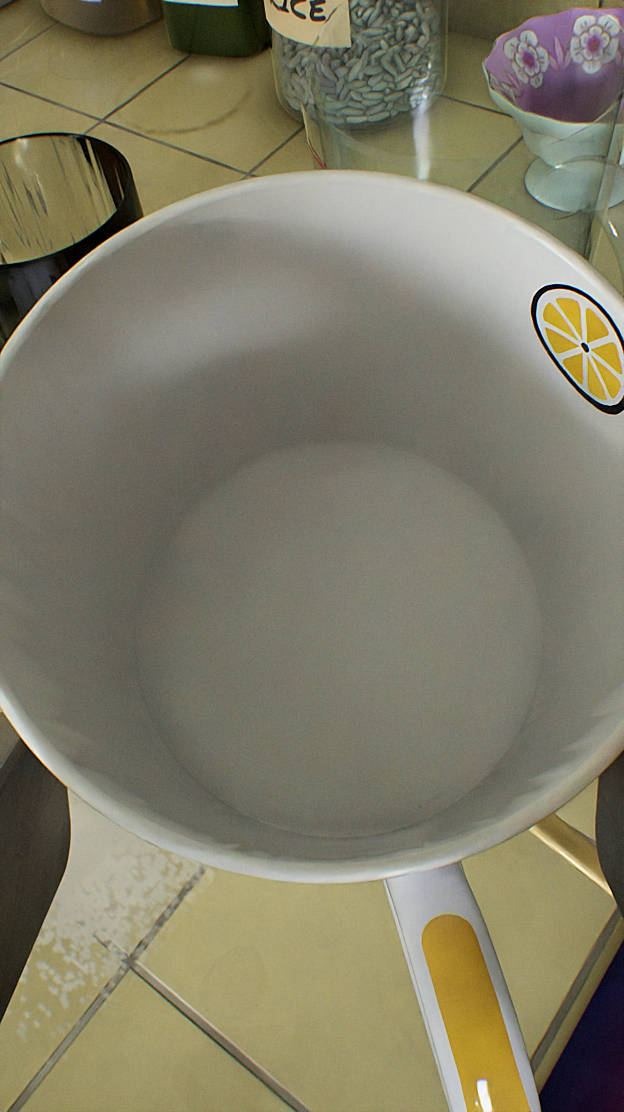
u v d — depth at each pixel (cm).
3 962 9.9
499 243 11.6
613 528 12.9
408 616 18.0
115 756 12.3
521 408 14.4
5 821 10.0
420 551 18.4
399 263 12.8
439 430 17.0
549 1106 25.3
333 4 46.3
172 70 57.8
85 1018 27.9
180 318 13.3
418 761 17.3
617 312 10.8
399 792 17.1
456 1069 9.3
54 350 11.7
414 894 10.3
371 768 17.3
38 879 11.1
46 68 59.5
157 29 60.9
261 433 17.7
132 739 14.4
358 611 18.1
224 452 17.6
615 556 12.9
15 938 10.2
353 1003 27.4
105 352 12.7
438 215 11.6
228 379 15.5
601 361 11.7
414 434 17.6
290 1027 27.2
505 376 14.0
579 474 13.8
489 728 17.3
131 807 9.7
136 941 29.0
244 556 18.5
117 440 14.5
